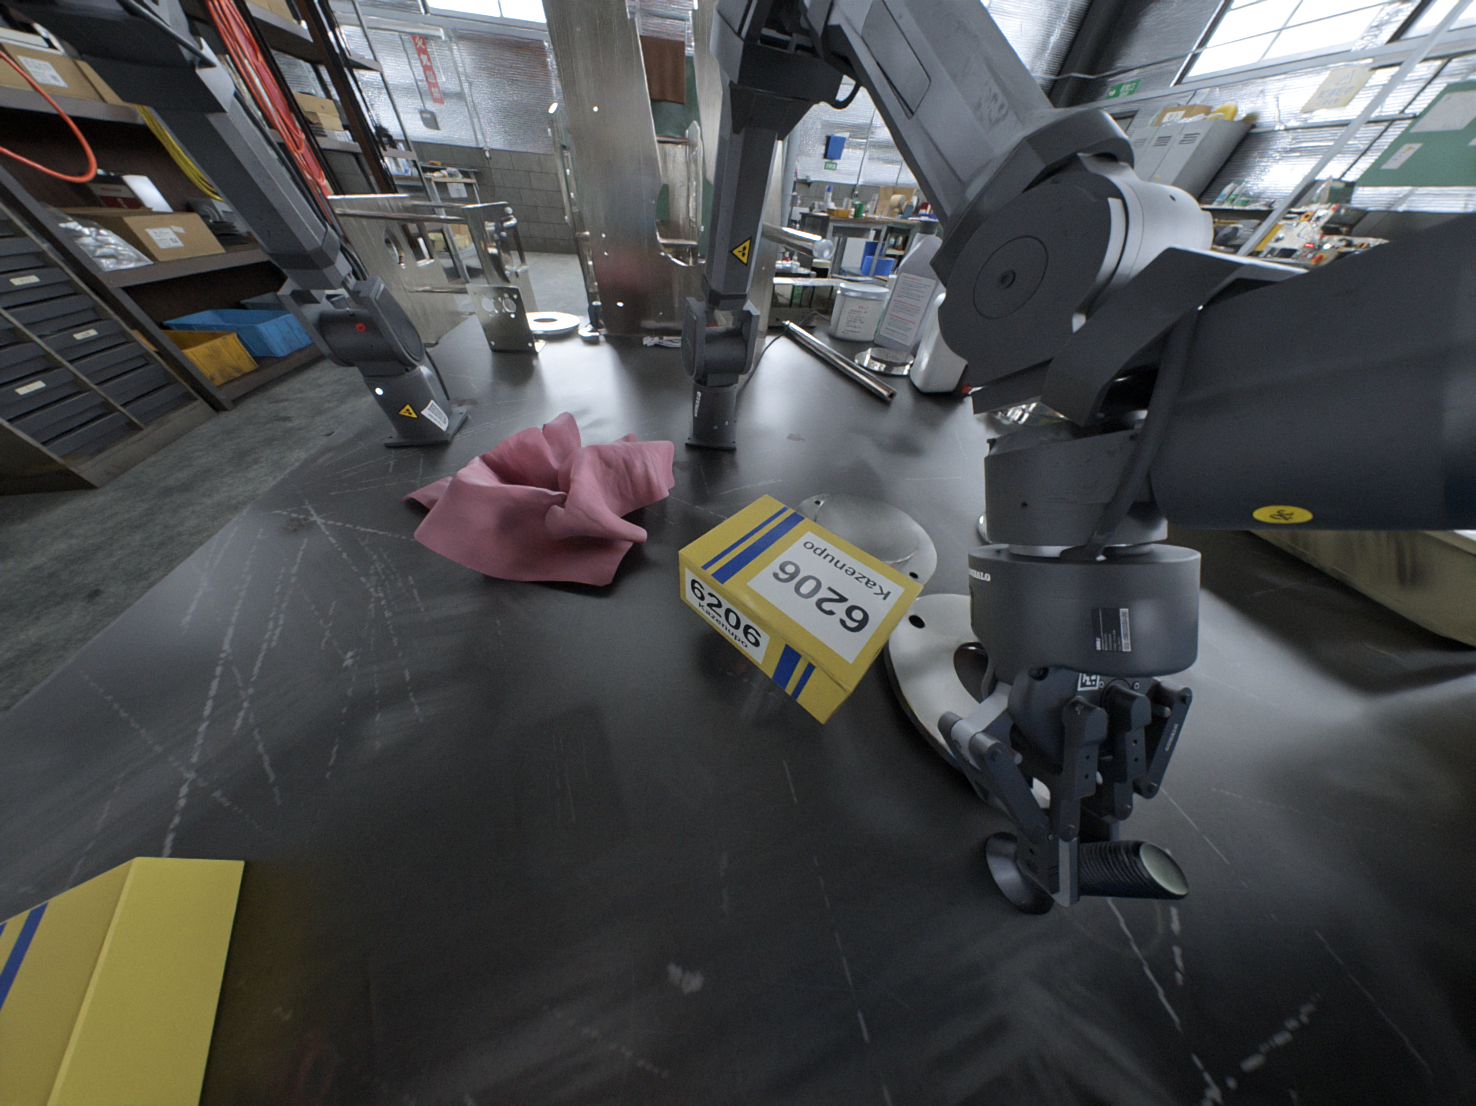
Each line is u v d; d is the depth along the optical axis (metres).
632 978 0.168
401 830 0.201
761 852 0.204
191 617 0.284
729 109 0.270
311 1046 0.150
